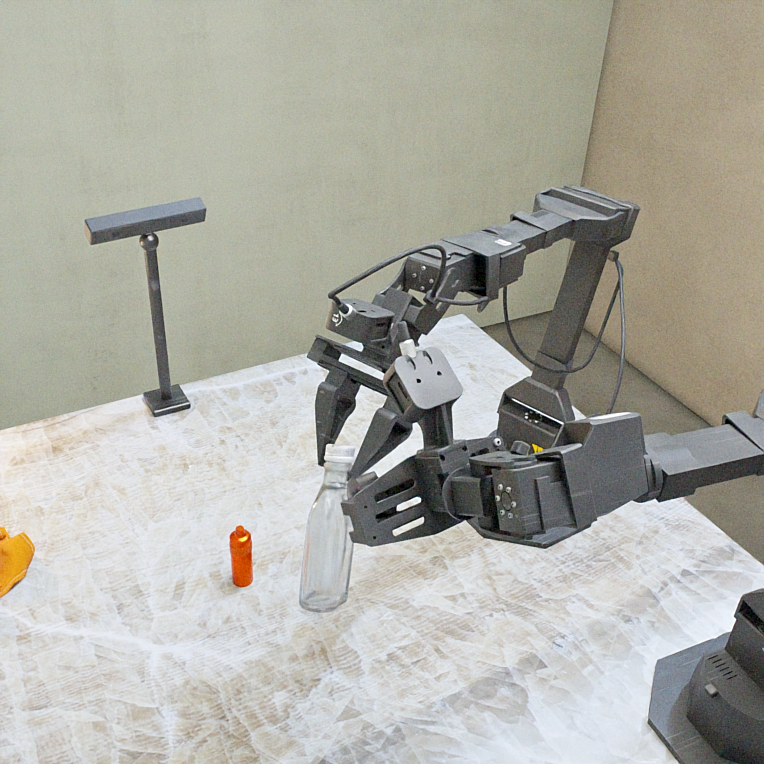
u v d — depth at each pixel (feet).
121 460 4.402
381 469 4.428
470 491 2.188
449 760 3.155
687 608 3.775
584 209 3.449
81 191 7.532
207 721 3.241
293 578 3.819
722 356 8.773
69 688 3.331
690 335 9.091
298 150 8.251
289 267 8.870
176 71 7.375
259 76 7.717
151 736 3.183
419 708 3.322
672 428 9.069
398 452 4.542
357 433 4.656
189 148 7.766
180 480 4.300
